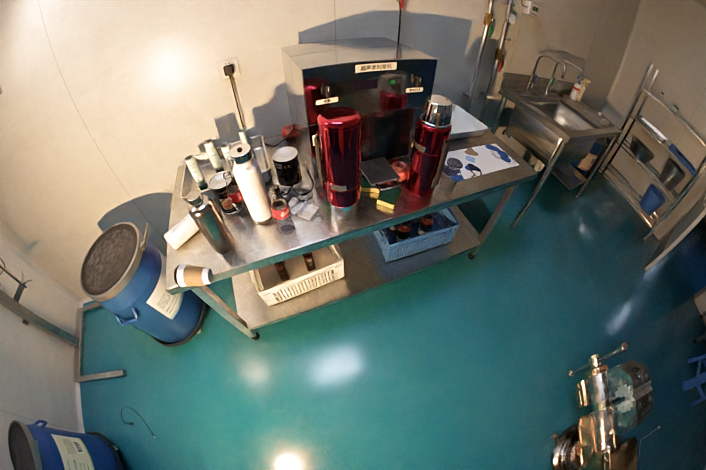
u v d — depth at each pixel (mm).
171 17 552
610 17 948
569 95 1595
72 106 548
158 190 1075
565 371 1077
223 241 684
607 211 1884
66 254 977
